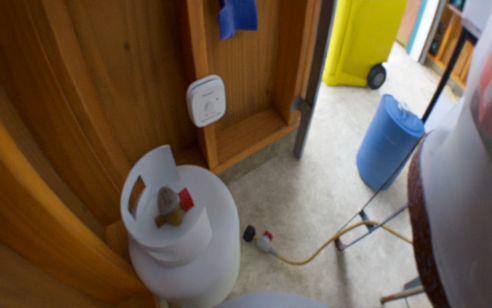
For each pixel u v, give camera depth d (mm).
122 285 421
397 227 740
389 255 674
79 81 363
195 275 373
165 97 649
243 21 588
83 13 357
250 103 896
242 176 934
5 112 220
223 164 800
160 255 391
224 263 401
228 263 409
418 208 240
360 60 1228
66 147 389
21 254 188
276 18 701
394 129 654
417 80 1553
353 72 1295
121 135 623
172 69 606
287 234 772
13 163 141
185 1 397
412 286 515
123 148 655
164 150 426
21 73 235
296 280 666
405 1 895
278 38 764
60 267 261
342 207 826
